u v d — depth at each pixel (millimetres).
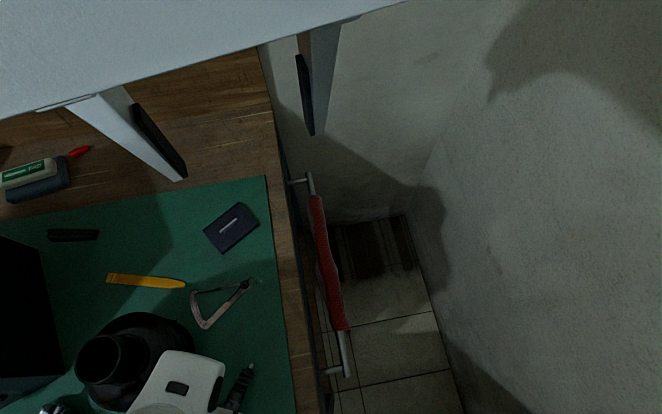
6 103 51
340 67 674
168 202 616
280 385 496
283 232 590
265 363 508
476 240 861
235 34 54
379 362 1272
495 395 924
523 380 767
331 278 652
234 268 565
